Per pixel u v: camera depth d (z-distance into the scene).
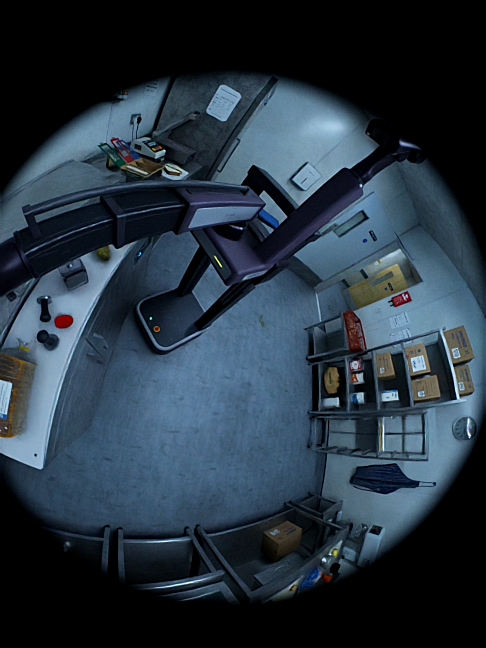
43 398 0.334
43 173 0.334
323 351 2.542
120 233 0.227
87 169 0.477
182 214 0.299
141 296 1.473
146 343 1.385
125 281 0.822
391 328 1.823
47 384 0.353
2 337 0.279
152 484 1.021
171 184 0.233
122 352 1.253
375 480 1.252
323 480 1.847
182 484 1.138
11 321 0.310
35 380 0.332
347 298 4.741
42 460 0.270
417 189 0.925
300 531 1.061
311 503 1.573
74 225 0.160
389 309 1.903
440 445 0.814
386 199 1.430
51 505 0.527
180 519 0.991
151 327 1.206
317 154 1.274
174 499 1.050
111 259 0.579
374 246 2.135
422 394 1.060
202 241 0.551
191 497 1.124
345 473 1.643
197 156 1.137
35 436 0.281
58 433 0.390
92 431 0.941
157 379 1.347
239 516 1.242
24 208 0.087
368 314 2.219
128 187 0.181
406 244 1.703
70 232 0.156
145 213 0.230
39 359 0.356
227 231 0.520
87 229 0.175
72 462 0.769
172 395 1.372
